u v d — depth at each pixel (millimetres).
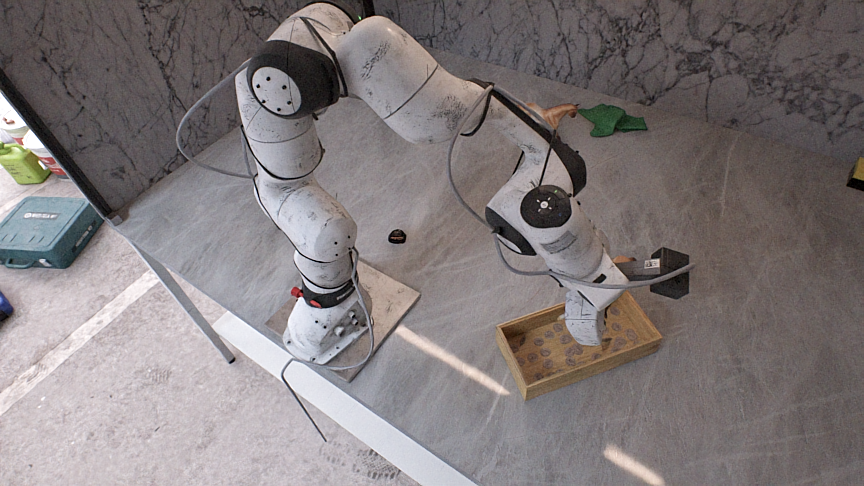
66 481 1889
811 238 1234
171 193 1566
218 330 2012
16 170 3064
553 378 989
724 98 1487
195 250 1393
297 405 2015
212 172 1618
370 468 1828
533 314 1092
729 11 1332
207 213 1490
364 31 639
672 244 1261
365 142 1651
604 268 757
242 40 1663
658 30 1471
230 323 2029
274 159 804
